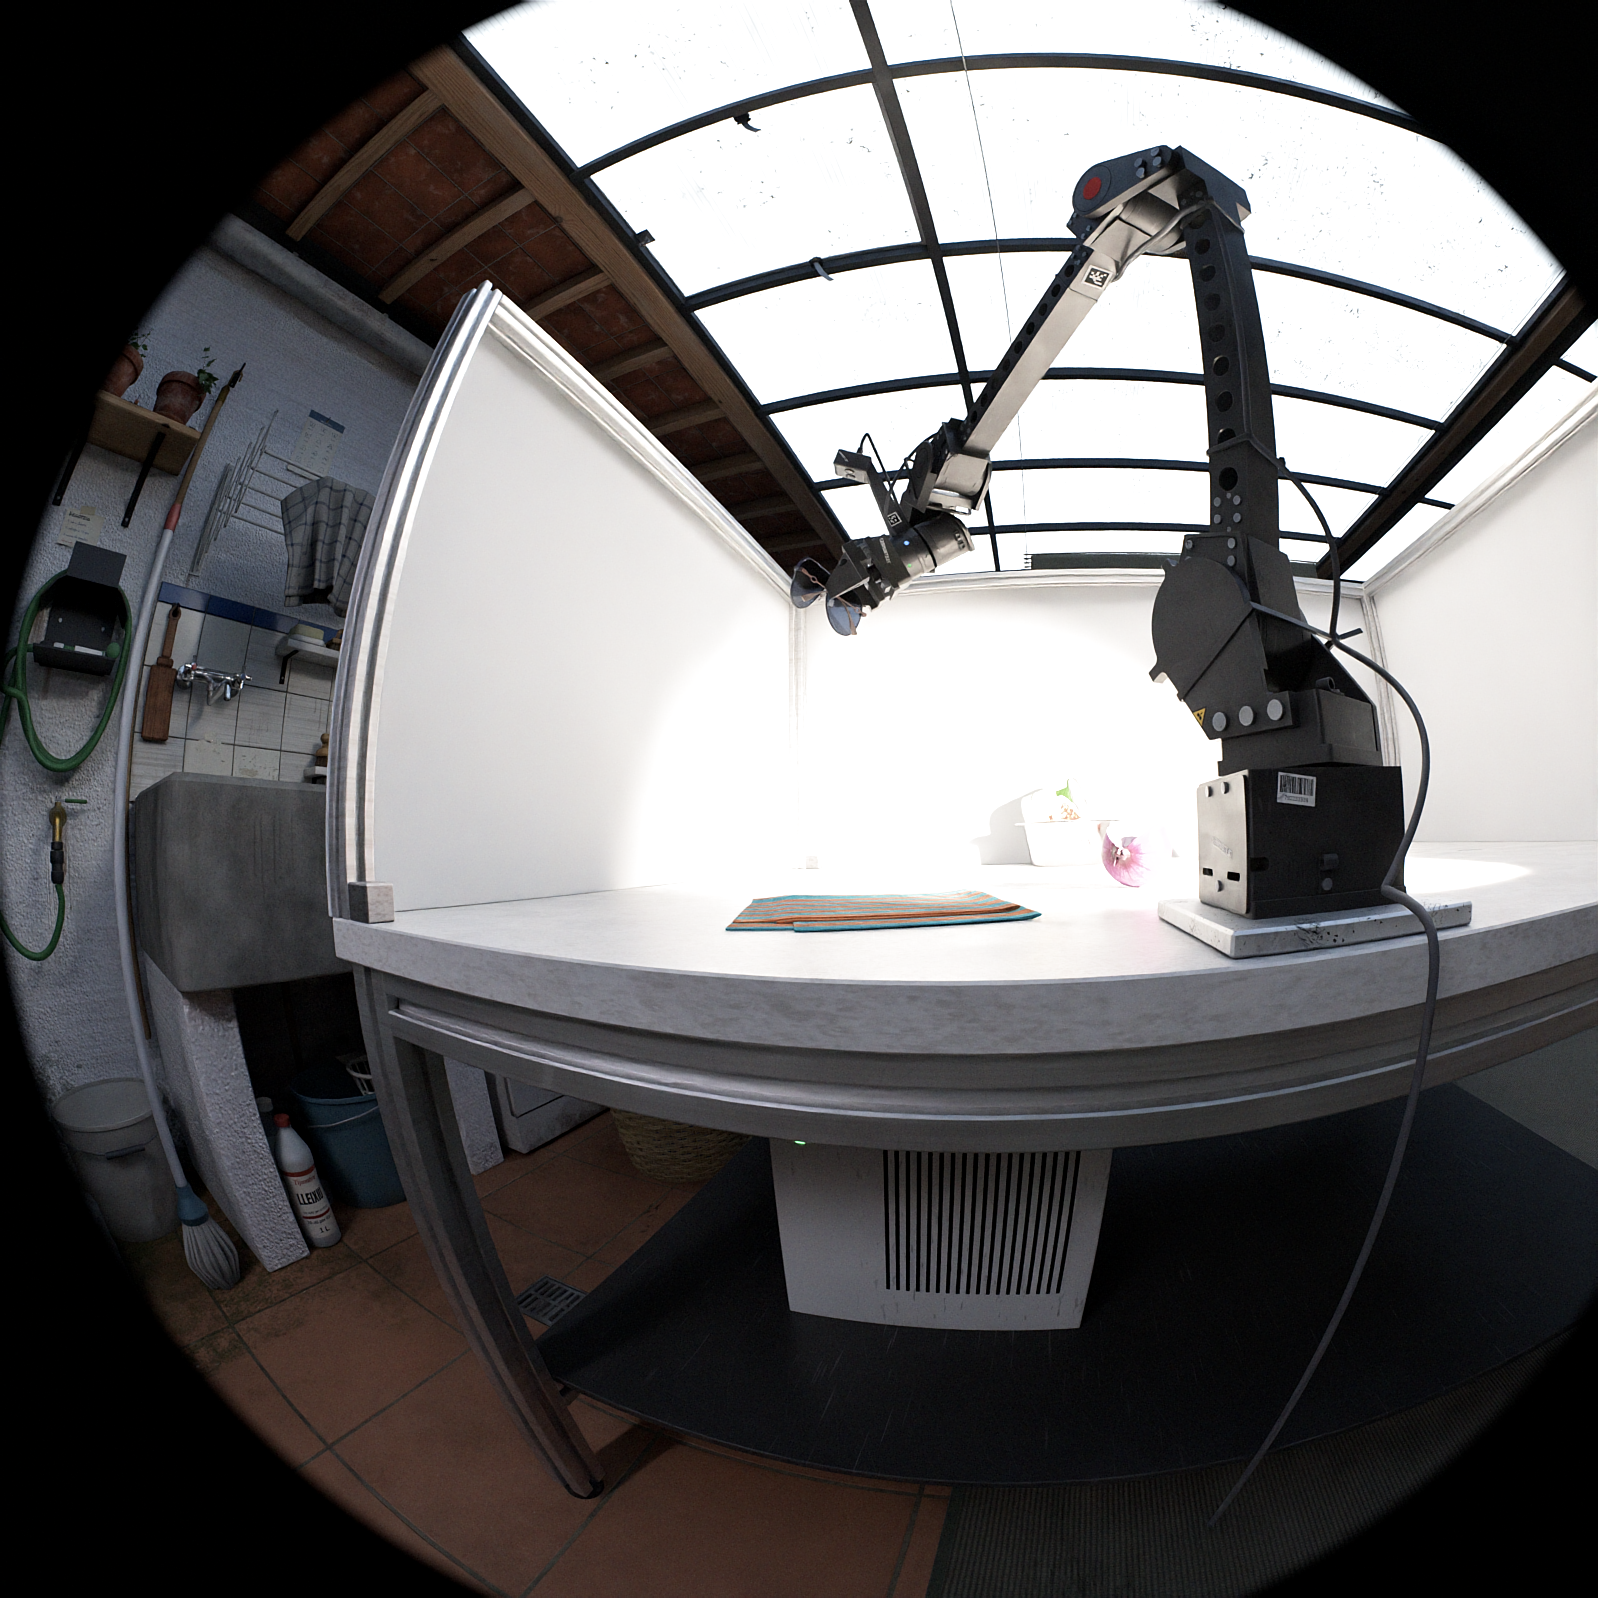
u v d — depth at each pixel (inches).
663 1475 14.27
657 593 31.99
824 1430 12.99
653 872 31.55
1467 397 45.32
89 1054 14.65
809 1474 15.60
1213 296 10.21
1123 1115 8.63
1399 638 37.95
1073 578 47.79
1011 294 57.35
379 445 46.76
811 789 53.10
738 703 42.74
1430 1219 15.67
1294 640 11.08
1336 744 8.99
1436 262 26.31
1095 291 14.84
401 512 13.76
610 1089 10.65
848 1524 12.35
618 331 61.02
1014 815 49.37
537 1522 9.15
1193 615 11.71
